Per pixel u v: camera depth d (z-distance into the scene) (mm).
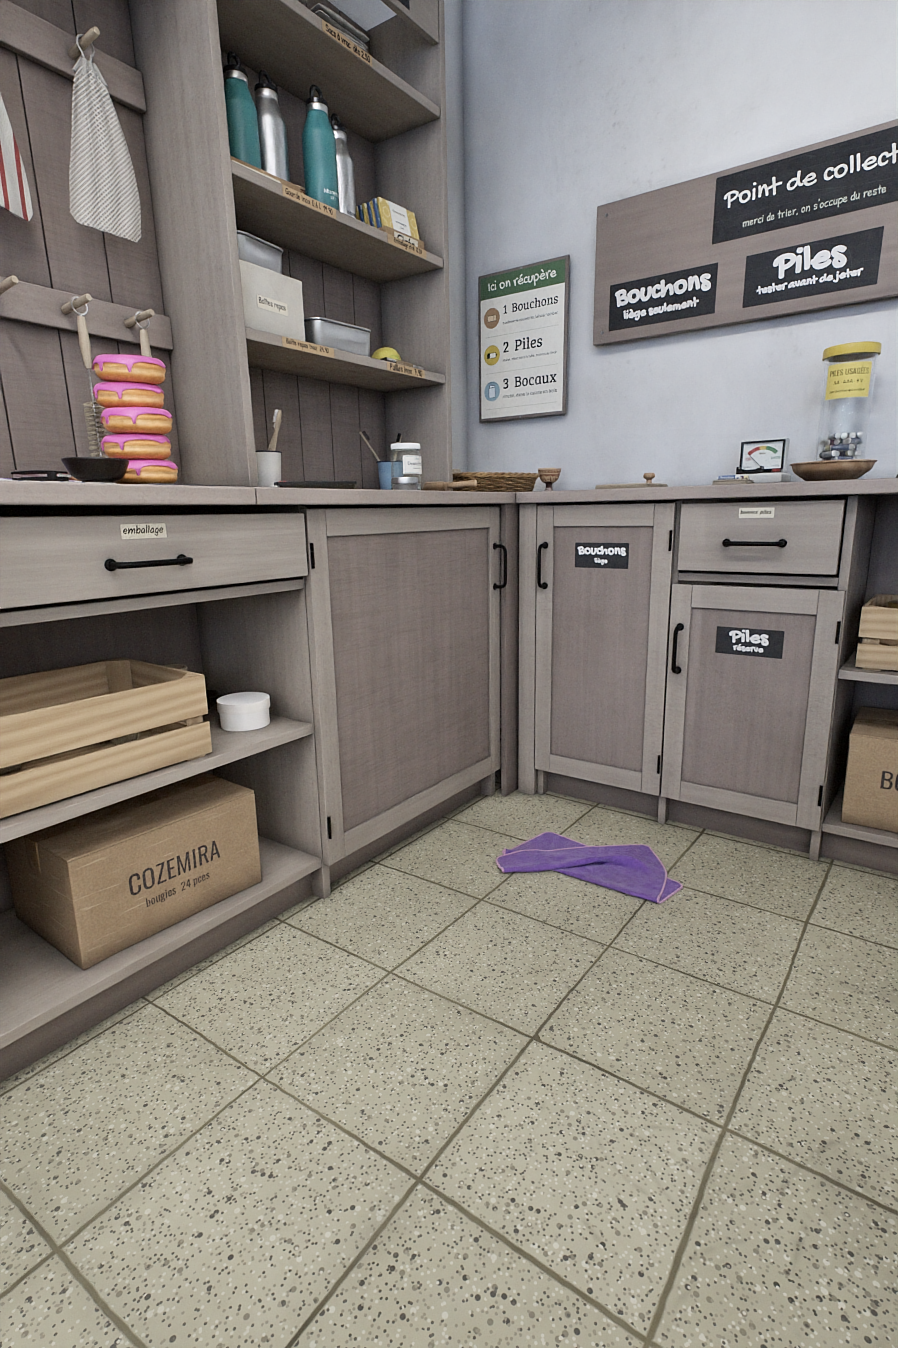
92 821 1282
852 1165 932
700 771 1813
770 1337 747
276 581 1359
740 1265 814
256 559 1287
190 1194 907
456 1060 1110
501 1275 805
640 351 2075
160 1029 1191
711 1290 789
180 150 1369
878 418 1778
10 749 1031
